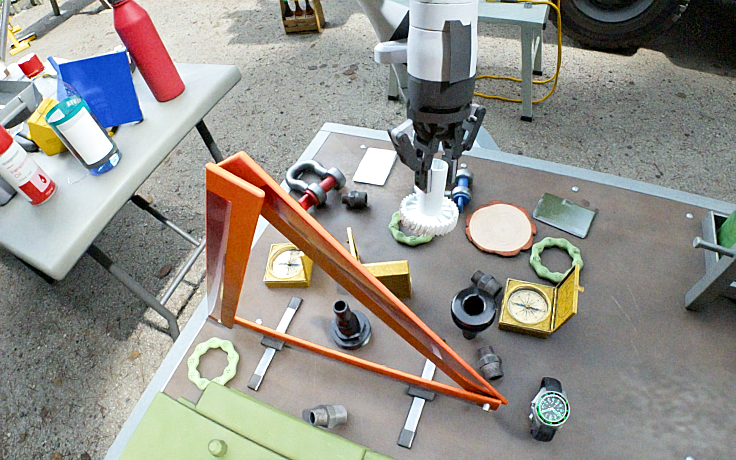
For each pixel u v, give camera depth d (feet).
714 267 1.563
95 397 3.996
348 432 1.673
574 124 5.569
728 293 1.621
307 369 1.870
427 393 1.692
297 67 7.489
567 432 1.542
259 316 2.073
